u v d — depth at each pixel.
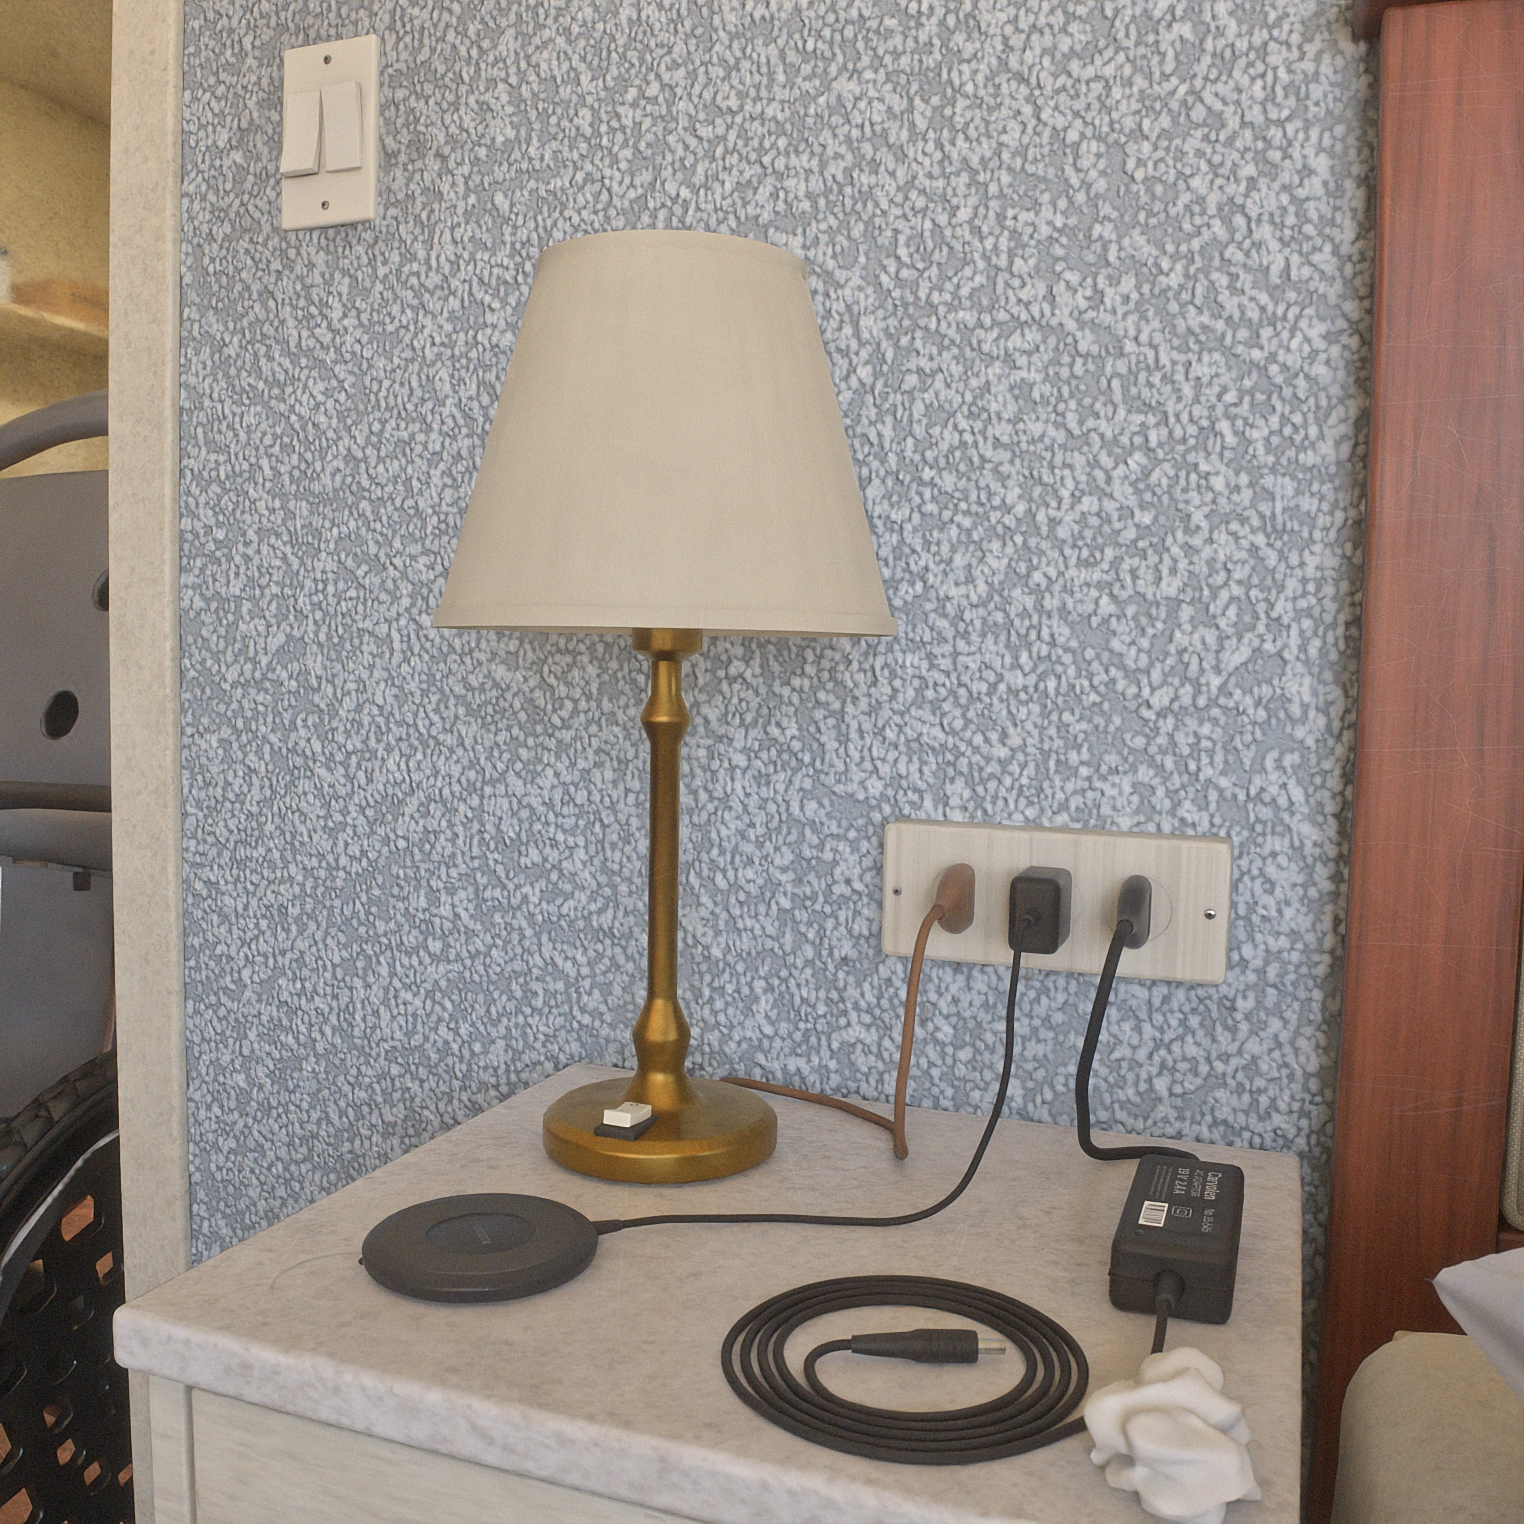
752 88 0.790
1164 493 0.726
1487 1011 0.649
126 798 0.968
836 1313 0.526
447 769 0.888
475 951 0.889
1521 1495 0.443
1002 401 0.752
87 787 1.040
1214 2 0.701
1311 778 0.710
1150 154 0.717
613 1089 0.721
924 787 0.781
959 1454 0.425
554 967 0.871
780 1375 0.475
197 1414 0.516
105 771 1.235
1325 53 0.685
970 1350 0.484
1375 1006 0.666
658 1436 0.439
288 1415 0.502
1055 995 0.762
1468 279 0.632
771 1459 0.427
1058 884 0.687
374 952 0.917
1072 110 0.729
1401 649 0.652
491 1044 0.890
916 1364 0.488
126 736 0.965
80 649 1.284
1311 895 0.712
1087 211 0.731
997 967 0.772
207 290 0.934
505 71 0.844
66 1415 1.043
